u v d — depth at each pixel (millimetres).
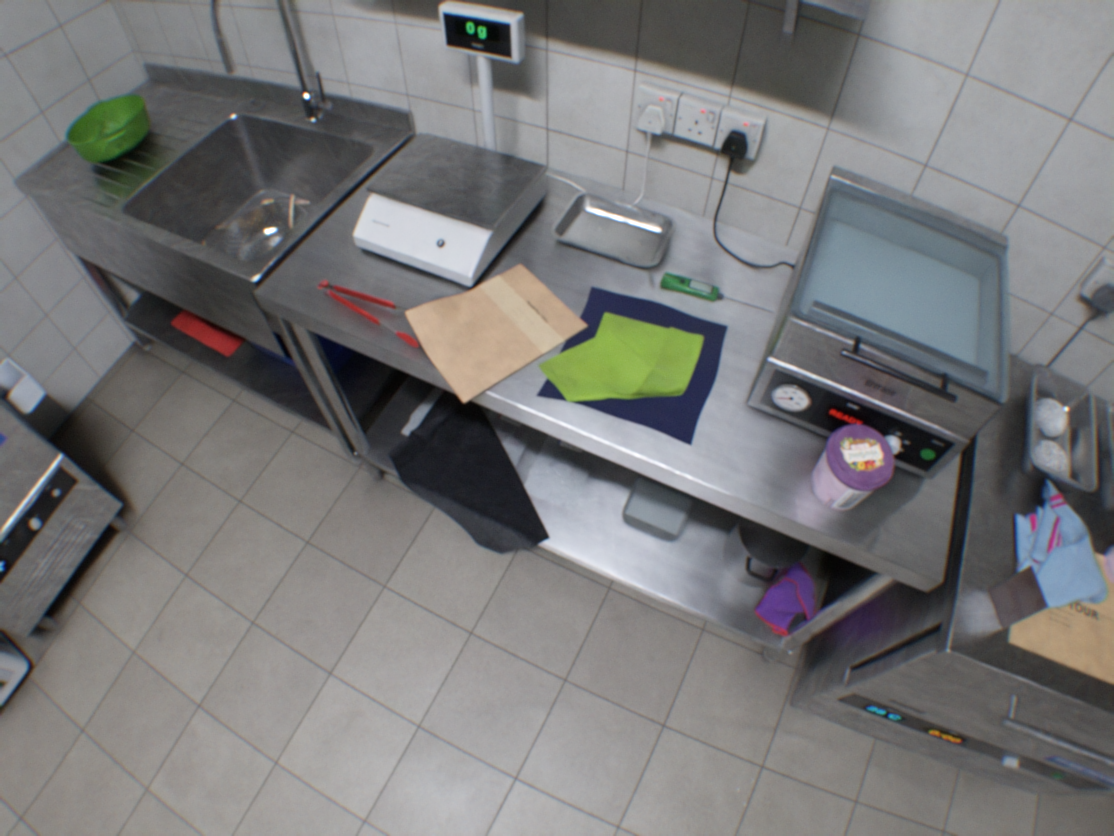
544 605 1782
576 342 1162
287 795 1458
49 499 1494
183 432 2078
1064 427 1045
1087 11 700
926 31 851
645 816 1462
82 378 2119
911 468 994
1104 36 711
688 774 1522
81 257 1836
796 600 1561
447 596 1791
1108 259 954
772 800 1475
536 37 1205
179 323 2098
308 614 1745
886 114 1002
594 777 1520
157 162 1532
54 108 1600
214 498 1941
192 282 1437
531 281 1245
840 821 1431
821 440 1056
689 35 1064
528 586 1813
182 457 2022
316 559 1841
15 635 1629
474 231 1209
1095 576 873
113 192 1465
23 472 1387
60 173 1539
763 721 1596
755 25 992
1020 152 916
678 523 1715
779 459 1035
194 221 1673
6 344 1752
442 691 1640
